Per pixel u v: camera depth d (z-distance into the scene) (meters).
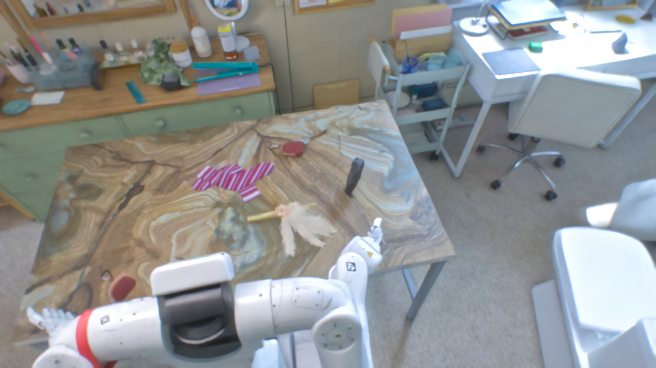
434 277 1.452
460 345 1.796
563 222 2.199
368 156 1.555
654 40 1.957
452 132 2.652
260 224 1.363
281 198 1.431
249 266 1.264
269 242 1.318
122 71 1.781
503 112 2.770
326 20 2.043
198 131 1.653
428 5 2.108
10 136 1.626
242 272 1.251
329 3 1.960
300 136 1.628
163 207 1.412
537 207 2.264
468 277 2.001
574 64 1.841
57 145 1.717
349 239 1.322
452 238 2.144
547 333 1.756
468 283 1.981
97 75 1.672
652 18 2.054
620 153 2.517
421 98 2.273
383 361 1.757
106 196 1.446
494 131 2.653
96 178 1.500
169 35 1.828
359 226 1.353
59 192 1.460
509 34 1.982
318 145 1.595
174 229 1.354
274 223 1.365
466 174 2.423
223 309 0.626
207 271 0.625
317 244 1.309
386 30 2.174
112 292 1.138
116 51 1.880
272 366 0.864
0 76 1.713
